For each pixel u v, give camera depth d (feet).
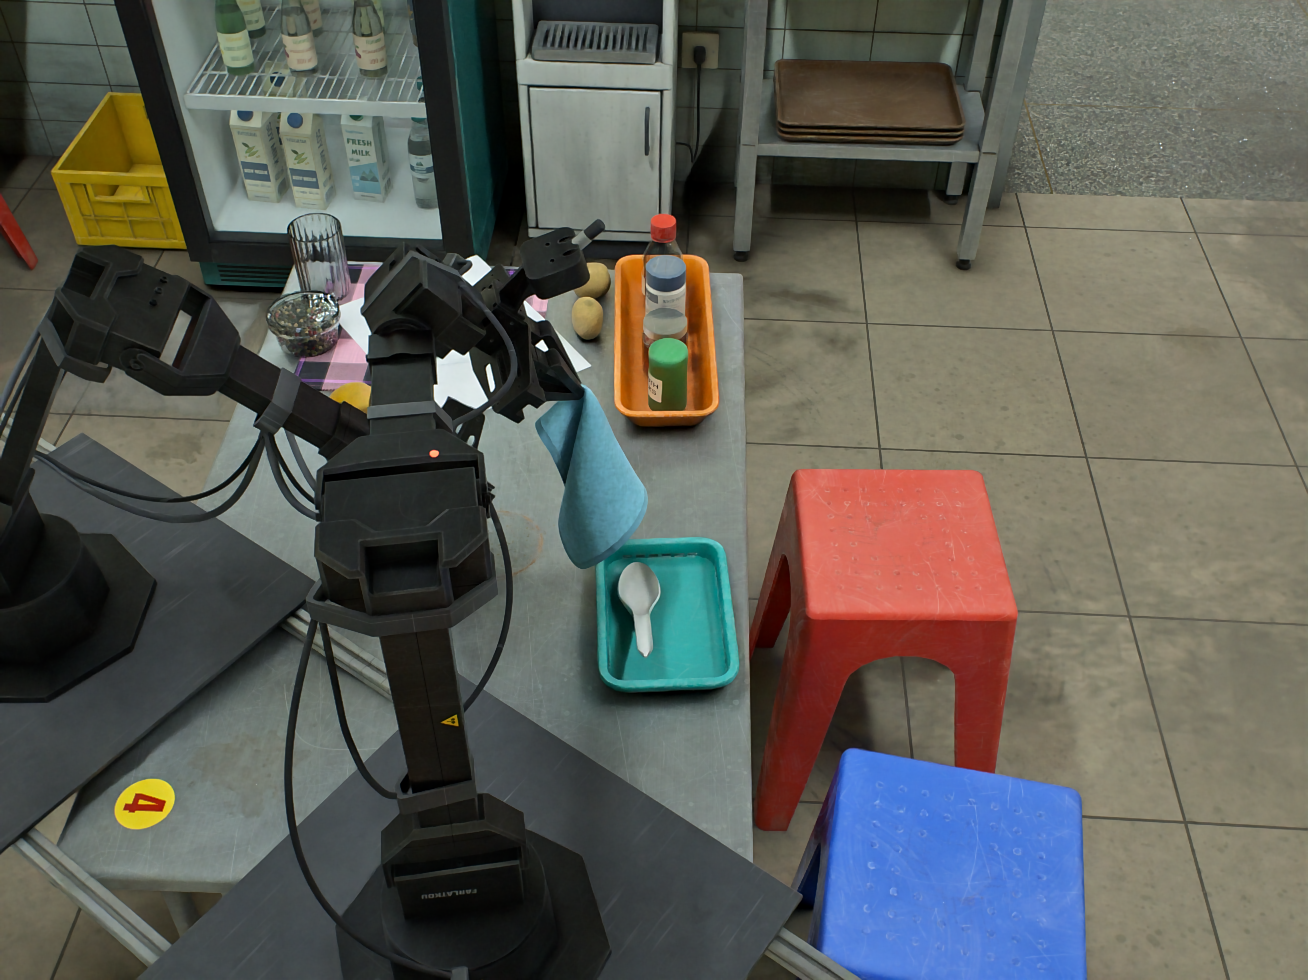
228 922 3.421
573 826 3.630
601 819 3.647
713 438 4.906
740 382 5.141
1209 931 6.036
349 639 4.207
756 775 6.599
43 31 9.982
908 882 4.556
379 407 2.788
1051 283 9.642
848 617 5.430
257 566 4.306
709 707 4.028
